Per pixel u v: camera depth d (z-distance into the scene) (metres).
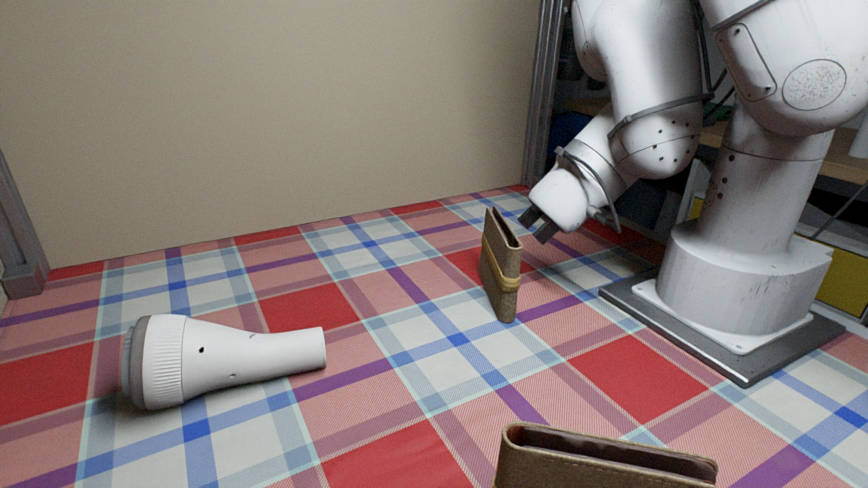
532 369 0.432
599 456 0.257
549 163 2.061
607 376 0.427
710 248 0.463
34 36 0.478
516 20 0.737
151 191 0.584
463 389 0.408
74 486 0.320
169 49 0.535
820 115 0.311
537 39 0.764
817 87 0.302
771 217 0.425
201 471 0.332
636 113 0.405
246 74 0.583
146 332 0.353
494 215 0.546
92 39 0.500
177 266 0.582
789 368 0.444
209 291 0.534
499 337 0.473
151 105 0.548
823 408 0.400
